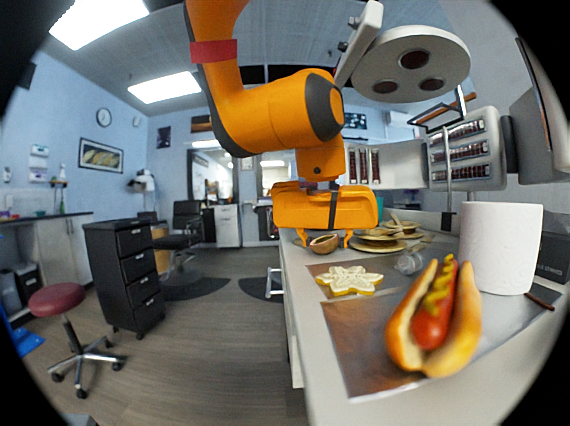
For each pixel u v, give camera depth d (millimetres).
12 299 544
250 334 1168
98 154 2124
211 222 3676
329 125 197
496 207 133
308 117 183
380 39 296
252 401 642
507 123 249
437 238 415
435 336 68
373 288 193
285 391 704
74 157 1665
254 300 1656
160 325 1165
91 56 1207
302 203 349
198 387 689
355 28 295
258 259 2916
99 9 683
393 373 86
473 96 507
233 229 3389
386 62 363
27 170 959
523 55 74
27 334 518
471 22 345
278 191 368
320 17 1421
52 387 330
